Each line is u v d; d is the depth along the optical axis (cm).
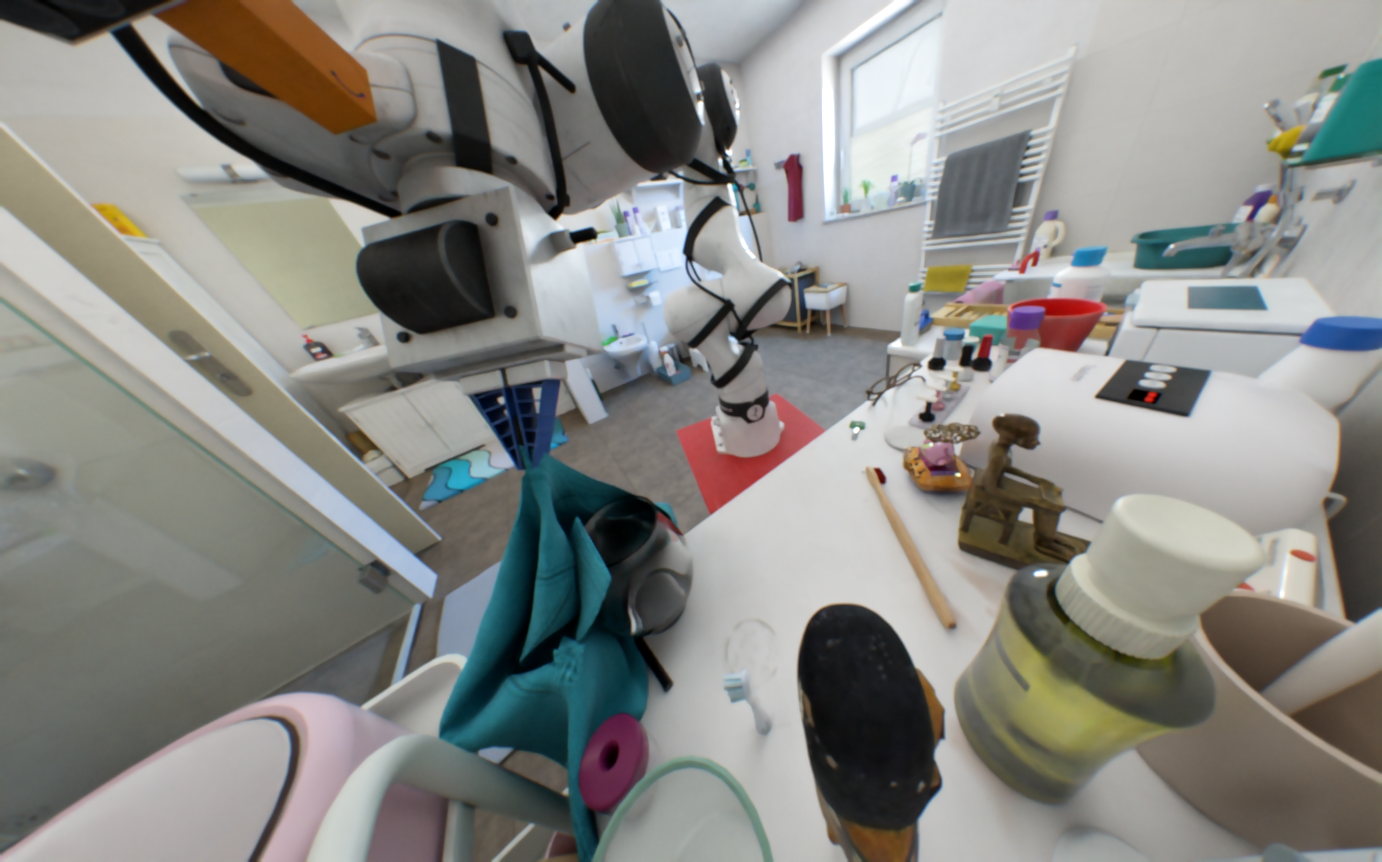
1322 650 12.9
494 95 16.0
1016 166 170.8
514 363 17.6
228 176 152.3
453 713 17.7
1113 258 155.7
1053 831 15.0
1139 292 43.0
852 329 303.3
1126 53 137.0
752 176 332.3
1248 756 12.2
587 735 18.3
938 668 20.9
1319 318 26.8
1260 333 30.7
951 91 186.1
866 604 25.1
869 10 200.0
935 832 15.6
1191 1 121.8
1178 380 27.4
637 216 251.9
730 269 54.6
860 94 242.0
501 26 17.1
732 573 29.7
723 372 60.7
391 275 13.5
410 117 14.0
